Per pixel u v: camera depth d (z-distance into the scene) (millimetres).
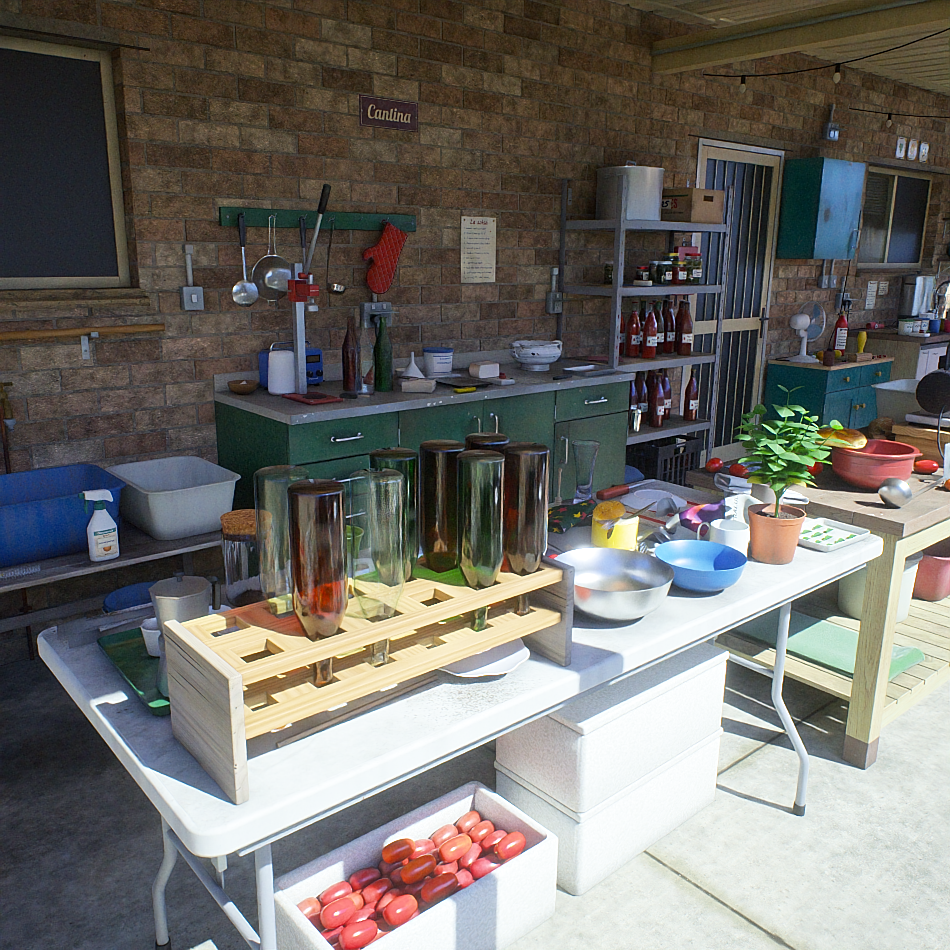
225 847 1055
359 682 1200
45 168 2916
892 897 1998
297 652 1122
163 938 1795
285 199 3398
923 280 6642
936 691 2947
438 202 3868
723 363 5582
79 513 2691
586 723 1886
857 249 6389
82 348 3007
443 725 1280
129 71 2937
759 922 1918
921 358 6066
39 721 2693
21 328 2876
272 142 3314
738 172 5284
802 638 2901
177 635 1162
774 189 5549
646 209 4239
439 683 1404
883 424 3163
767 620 3036
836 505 2430
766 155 5420
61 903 1949
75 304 2942
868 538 2150
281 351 3307
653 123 4686
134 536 2895
